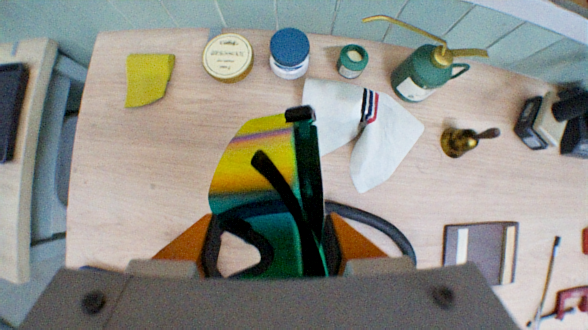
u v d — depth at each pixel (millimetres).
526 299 407
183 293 56
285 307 55
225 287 59
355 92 382
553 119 365
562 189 422
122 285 56
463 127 430
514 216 419
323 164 425
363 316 53
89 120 430
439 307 54
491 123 430
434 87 357
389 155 409
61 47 500
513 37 335
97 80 436
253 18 408
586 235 404
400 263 84
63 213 1307
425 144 427
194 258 88
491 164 425
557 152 427
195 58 437
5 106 429
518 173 424
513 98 434
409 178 424
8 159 410
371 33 416
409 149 425
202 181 423
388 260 86
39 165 516
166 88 434
